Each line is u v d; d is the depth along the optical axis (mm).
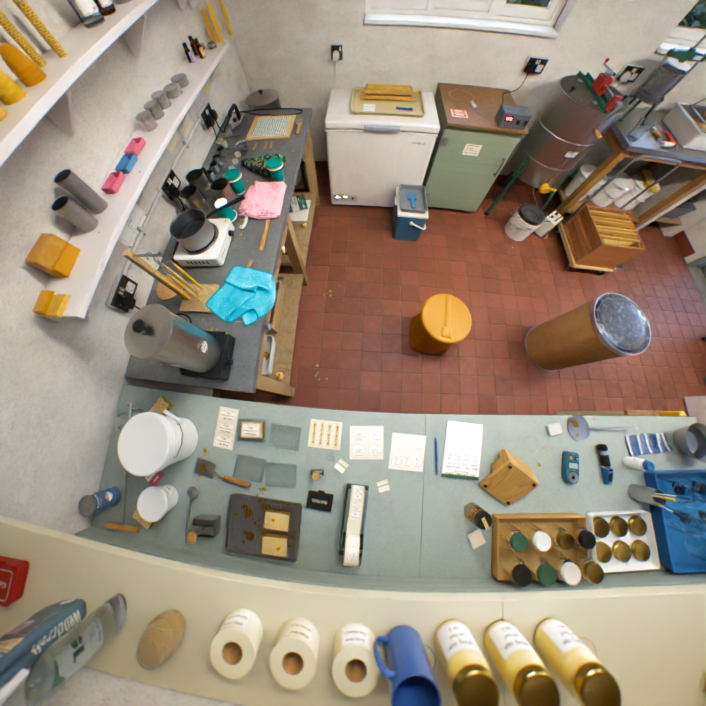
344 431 865
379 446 844
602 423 829
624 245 1727
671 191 1794
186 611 388
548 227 2021
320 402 1770
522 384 1754
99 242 670
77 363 743
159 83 929
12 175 520
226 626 352
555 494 763
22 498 574
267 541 716
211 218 1183
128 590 398
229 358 925
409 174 1860
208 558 717
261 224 1153
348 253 2134
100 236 678
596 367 1767
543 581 604
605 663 338
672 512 624
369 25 1333
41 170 581
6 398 546
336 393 1787
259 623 378
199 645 370
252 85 1705
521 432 836
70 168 655
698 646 334
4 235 521
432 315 1521
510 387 1751
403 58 1490
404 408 1740
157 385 1150
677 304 1917
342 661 329
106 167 772
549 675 276
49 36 475
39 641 309
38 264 561
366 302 1989
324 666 359
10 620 377
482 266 2072
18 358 572
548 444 818
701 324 1847
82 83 642
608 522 719
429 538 744
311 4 1249
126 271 903
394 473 816
